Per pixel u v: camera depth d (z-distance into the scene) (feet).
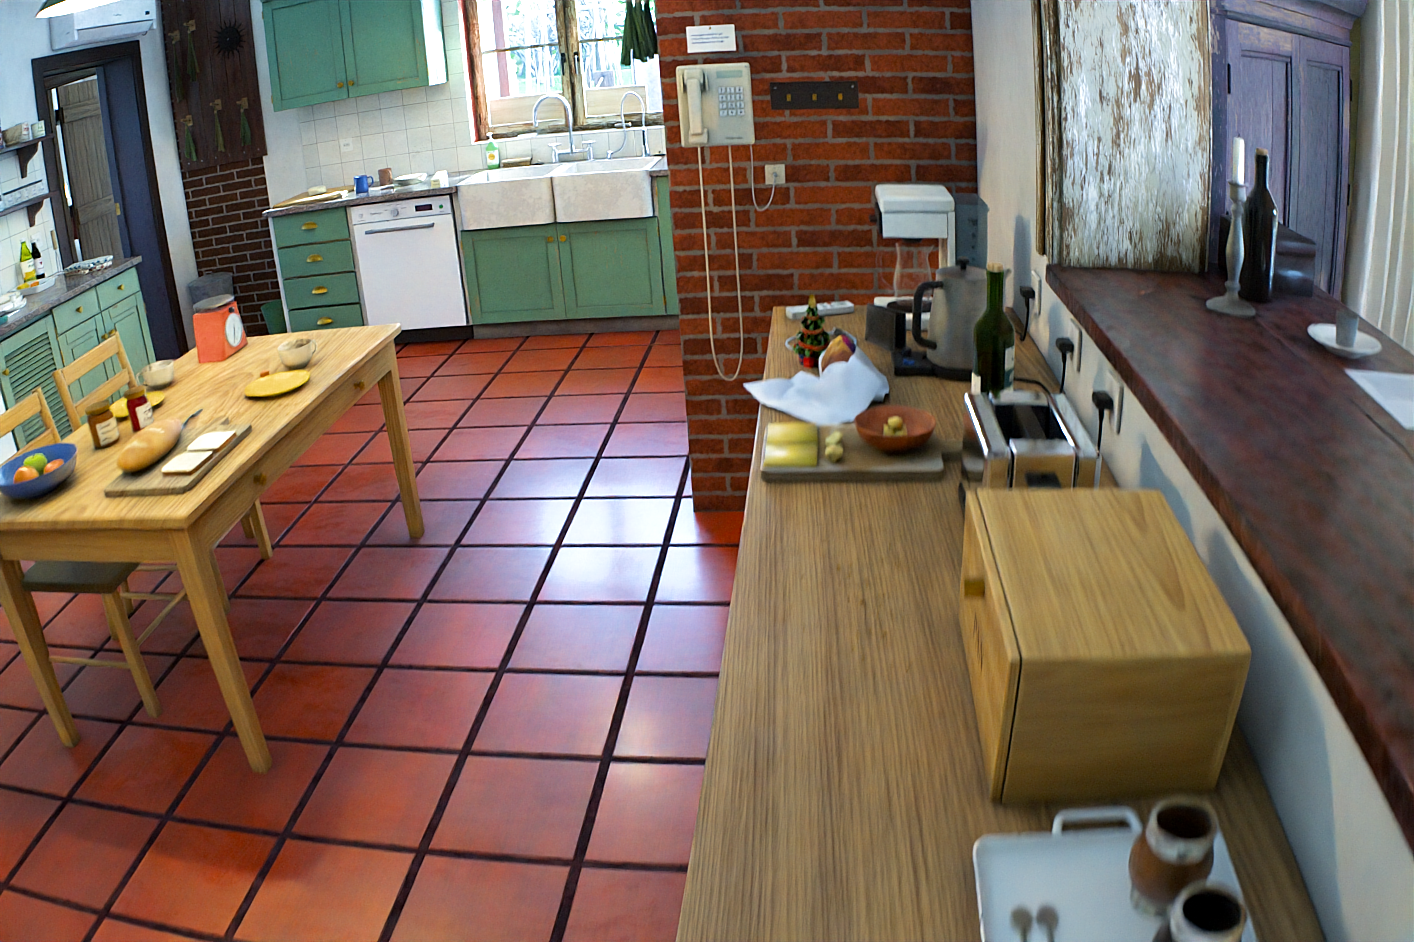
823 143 9.883
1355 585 2.796
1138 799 3.223
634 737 8.483
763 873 3.149
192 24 18.034
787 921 2.959
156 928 6.643
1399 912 2.092
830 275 10.524
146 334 16.210
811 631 4.343
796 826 3.326
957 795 3.372
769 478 5.642
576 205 17.176
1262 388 4.328
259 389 9.361
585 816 7.678
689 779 7.968
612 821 7.602
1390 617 2.616
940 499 5.319
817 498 5.432
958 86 9.395
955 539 4.934
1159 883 2.622
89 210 22.195
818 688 3.989
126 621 8.603
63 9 7.091
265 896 6.974
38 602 11.224
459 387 16.583
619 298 18.047
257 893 7.000
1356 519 3.164
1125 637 3.065
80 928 6.566
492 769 8.225
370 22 16.920
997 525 3.780
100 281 14.608
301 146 19.243
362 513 12.677
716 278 10.704
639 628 9.959
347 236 18.045
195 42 18.254
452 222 17.705
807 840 3.262
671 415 14.722
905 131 9.701
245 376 9.908
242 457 7.913
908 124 9.662
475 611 10.424
